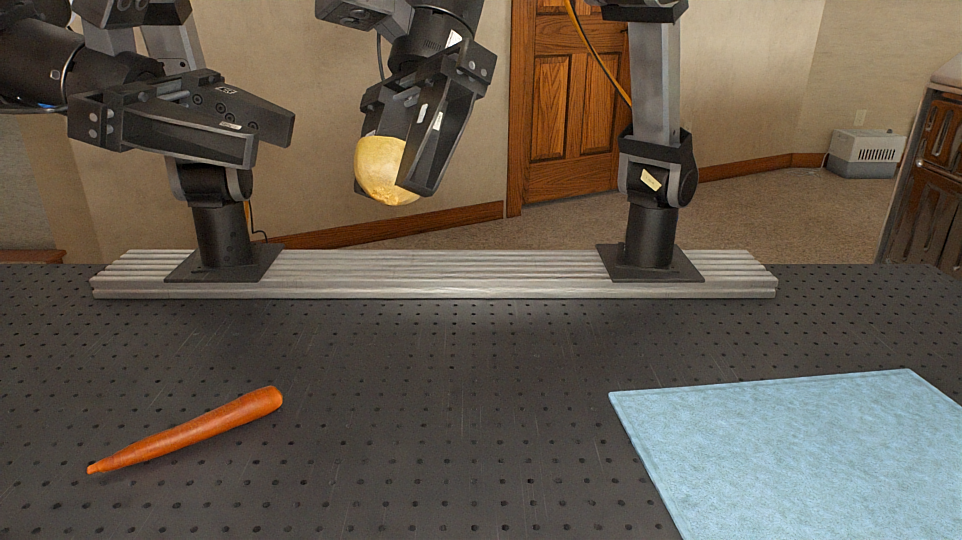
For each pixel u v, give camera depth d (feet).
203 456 1.826
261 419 1.986
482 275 2.793
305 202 8.850
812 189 12.326
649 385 2.172
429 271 2.815
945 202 5.542
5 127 7.134
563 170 11.311
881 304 2.754
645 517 1.624
